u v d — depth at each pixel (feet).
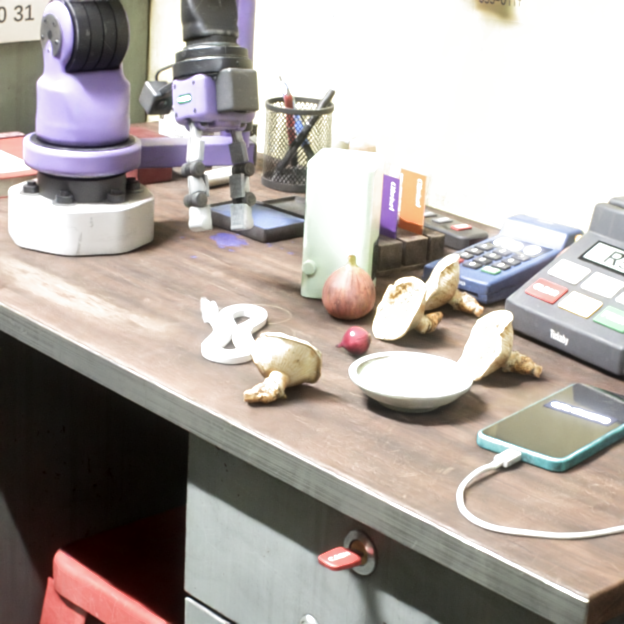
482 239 5.591
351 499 3.717
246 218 4.639
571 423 4.022
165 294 4.930
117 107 5.266
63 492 5.861
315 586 4.005
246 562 4.205
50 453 5.773
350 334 4.467
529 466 3.840
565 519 3.569
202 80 4.504
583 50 5.478
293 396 4.188
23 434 5.670
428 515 3.554
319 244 4.902
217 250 5.409
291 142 6.271
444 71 5.985
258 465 3.960
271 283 5.096
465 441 3.966
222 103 4.506
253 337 4.604
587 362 4.562
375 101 6.288
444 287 4.823
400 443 3.932
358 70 6.330
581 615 3.237
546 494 3.692
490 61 5.806
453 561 3.496
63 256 5.247
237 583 4.252
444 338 4.690
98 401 5.858
